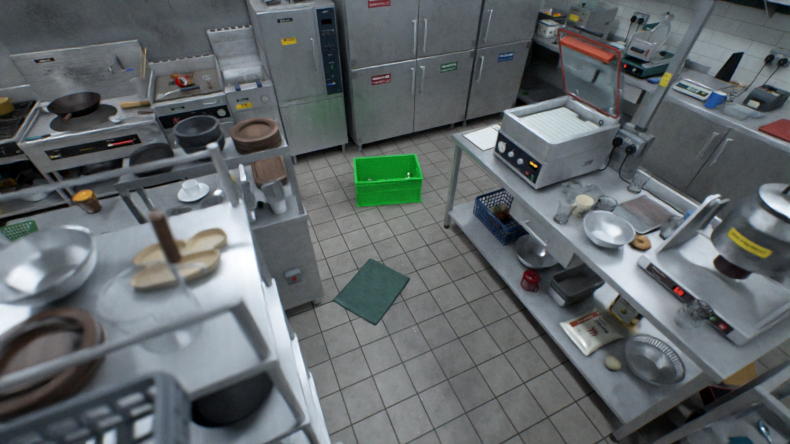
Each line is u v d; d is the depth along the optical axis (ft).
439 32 10.627
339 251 9.166
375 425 6.211
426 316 7.770
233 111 9.906
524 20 11.550
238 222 3.236
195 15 10.098
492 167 6.877
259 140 4.867
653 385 6.037
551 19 12.880
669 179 9.739
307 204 10.525
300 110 10.677
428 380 6.768
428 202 10.554
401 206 10.431
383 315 7.782
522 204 6.258
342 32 10.019
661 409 4.915
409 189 10.193
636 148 6.101
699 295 4.428
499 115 14.384
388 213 10.213
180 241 2.981
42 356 2.193
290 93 10.156
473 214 9.191
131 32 9.768
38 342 2.261
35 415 1.458
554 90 14.654
